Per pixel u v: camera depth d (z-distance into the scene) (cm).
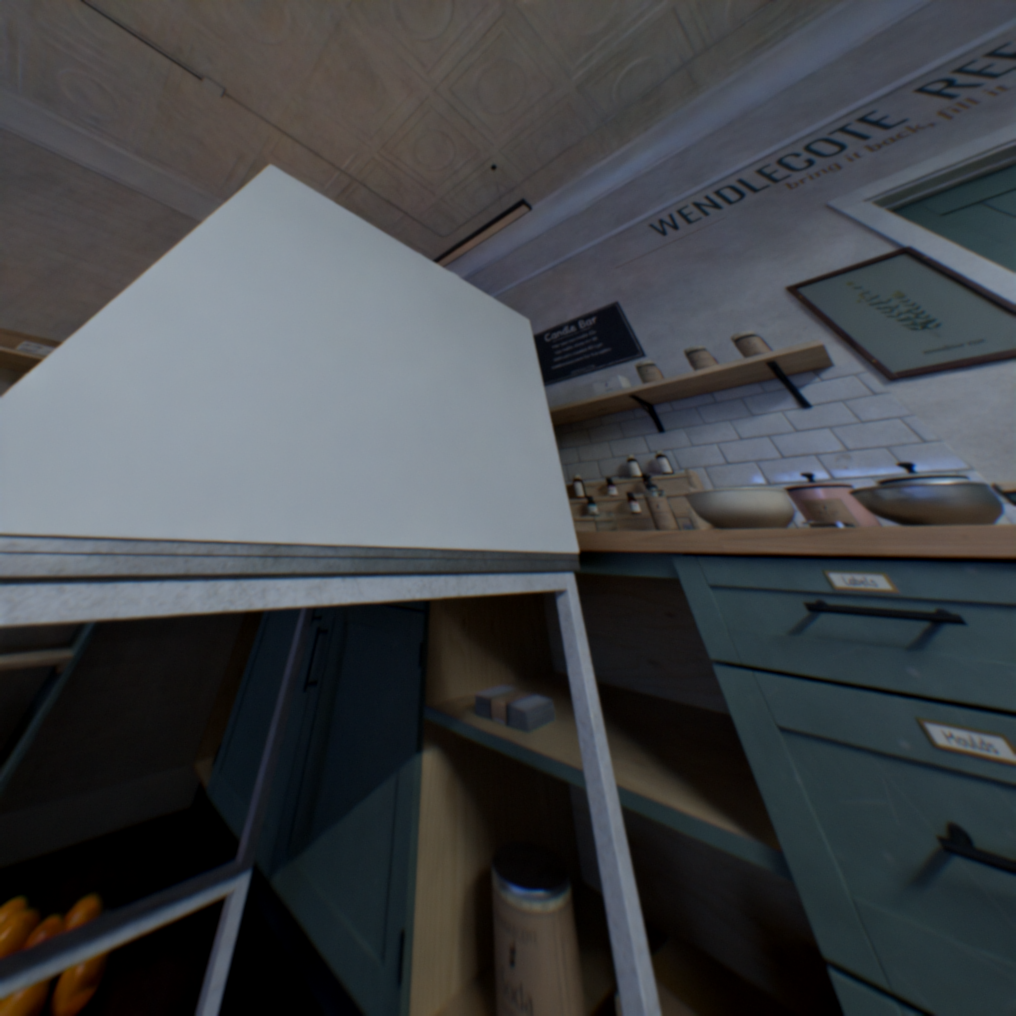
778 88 182.3
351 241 74.5
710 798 54.2
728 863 73.6
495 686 97.3
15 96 207.1
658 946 71.5
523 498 65.2
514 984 55.9
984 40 127.9
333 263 66.7
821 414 103.3
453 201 263.4
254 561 34.7
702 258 160.3
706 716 82.5
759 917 68.3
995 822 36.9
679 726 77.2
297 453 42.7
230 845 104.3
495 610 110.3
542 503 68.0
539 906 59.8
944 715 41.3
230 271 50.7
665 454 125.8
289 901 78.9
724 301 142.4
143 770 121.8
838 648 48.7
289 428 43.7
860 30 165.4
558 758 63.9
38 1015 65.8
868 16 164.0
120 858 102.5
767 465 105.3
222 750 119.5
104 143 229.3
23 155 207.3
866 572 50.4
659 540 67.7
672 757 65.1
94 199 220.5
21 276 175.2
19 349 143.7
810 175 146.8
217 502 34.9
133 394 35.3
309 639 121.1
